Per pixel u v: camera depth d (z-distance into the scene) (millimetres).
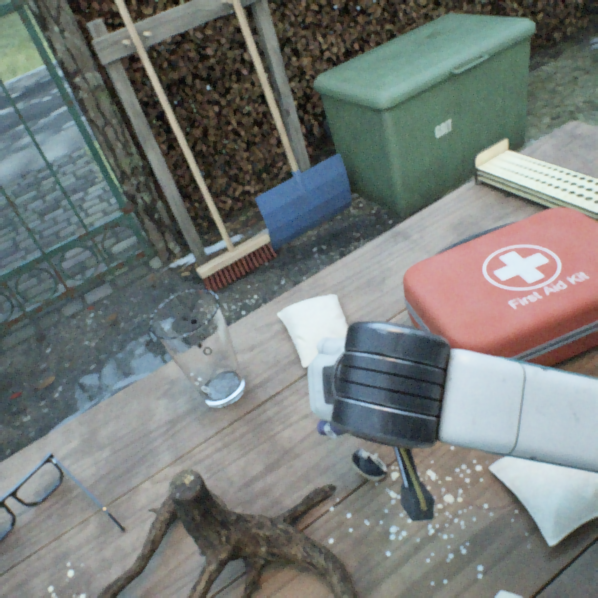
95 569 572
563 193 808
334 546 524
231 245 2250
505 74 2239
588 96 2719
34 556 605
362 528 531
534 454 335
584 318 576
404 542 510
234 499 594
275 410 676
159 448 679
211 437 673
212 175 2575
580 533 474
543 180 848
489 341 564
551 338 577
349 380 339
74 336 2295
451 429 333
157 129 2387
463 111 2211
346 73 2239
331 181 2366
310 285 857
